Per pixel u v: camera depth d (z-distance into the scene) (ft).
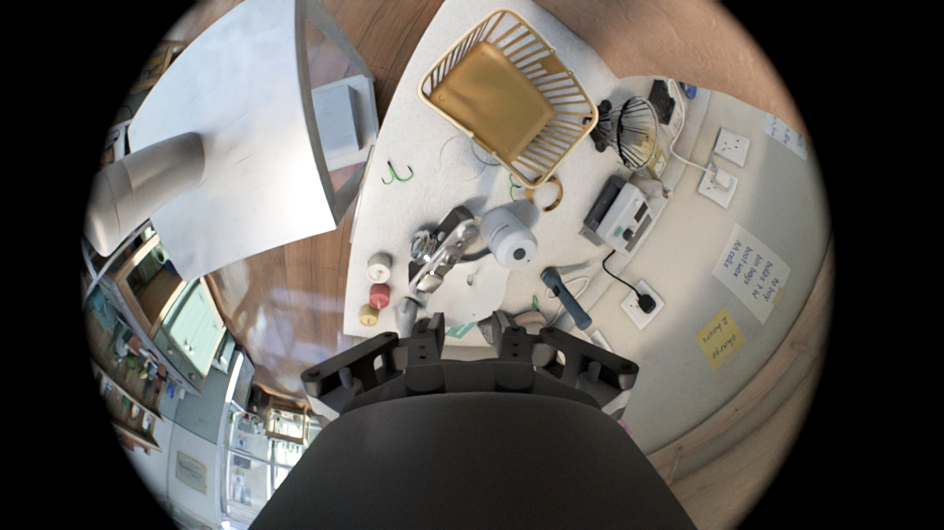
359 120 2.221
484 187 0.952
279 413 7.385
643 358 1.087
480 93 0.661
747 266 0.451
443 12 0.397
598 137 0.822
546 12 0.397
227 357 3.966
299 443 6.675
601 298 1.552
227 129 0.399
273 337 4.969
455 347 1.746
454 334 1.458
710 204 0.711
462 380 0.226
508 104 0.706
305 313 4.692
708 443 0.368
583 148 0.891
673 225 1.012
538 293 1.556
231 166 0.509
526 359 0.229
